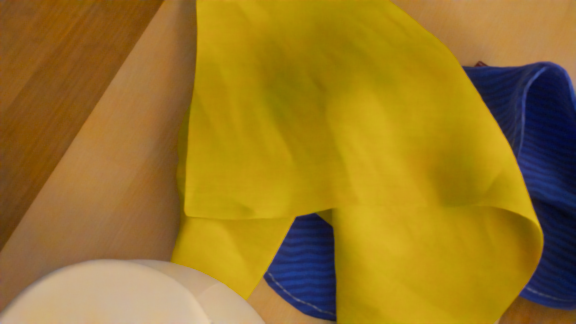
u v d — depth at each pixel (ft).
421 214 1.494
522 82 1.464
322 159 1.483
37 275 1.508
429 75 1.516
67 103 1.646
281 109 1.545
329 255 1.488
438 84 1.503
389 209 1.483
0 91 1.662
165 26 1.704
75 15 1.725
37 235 1.538
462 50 1.656
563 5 1.688
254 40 1.653
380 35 1.591
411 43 1.572
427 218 1.492
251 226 1.487
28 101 1.651
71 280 0.875
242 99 1.583
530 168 1.495
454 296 1.451
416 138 1.478
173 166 1.582
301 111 1.524
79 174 1.582
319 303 1.455
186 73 1.659
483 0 1.700
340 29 1.625
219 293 0.981
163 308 0.860
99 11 1.727
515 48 1.653
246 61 1.633
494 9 1.690
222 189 1.499
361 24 1.612
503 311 1.443
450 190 1.456
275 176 1.507
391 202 1.467
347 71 1.545
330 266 1.480
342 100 1.493
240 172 1.514
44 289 0.872
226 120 1.557
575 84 1.617
